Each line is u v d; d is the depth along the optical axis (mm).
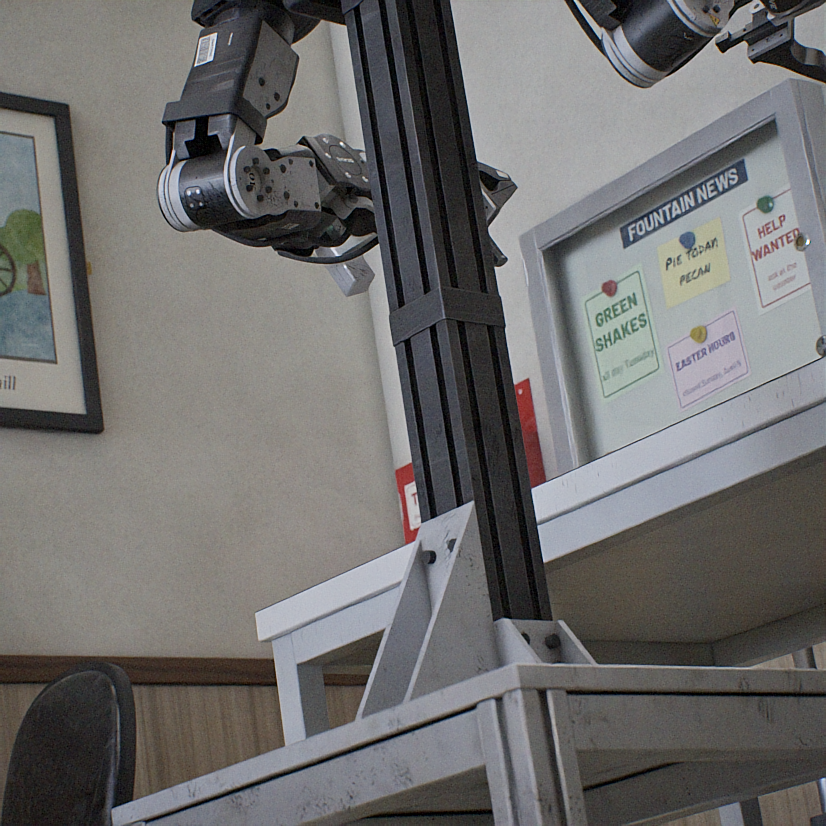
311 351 4375
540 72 4164
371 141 1804
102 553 3937
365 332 4476
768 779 1695
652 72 1747
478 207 1782
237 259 4335
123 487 4008
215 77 1893
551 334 3980
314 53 4634
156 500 4043
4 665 3731
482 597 1652
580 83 4078
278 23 1929
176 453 4102
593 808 1829
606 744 1411
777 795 3589
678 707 1463
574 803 1375
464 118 1805
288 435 4274
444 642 1615
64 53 4237
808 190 3542
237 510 4145
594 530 2097
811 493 2194
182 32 4433
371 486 4359
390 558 2302
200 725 3943
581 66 4079
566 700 1398
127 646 3908
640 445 2047
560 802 1375
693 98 3855
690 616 2669
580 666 1415
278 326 4344
